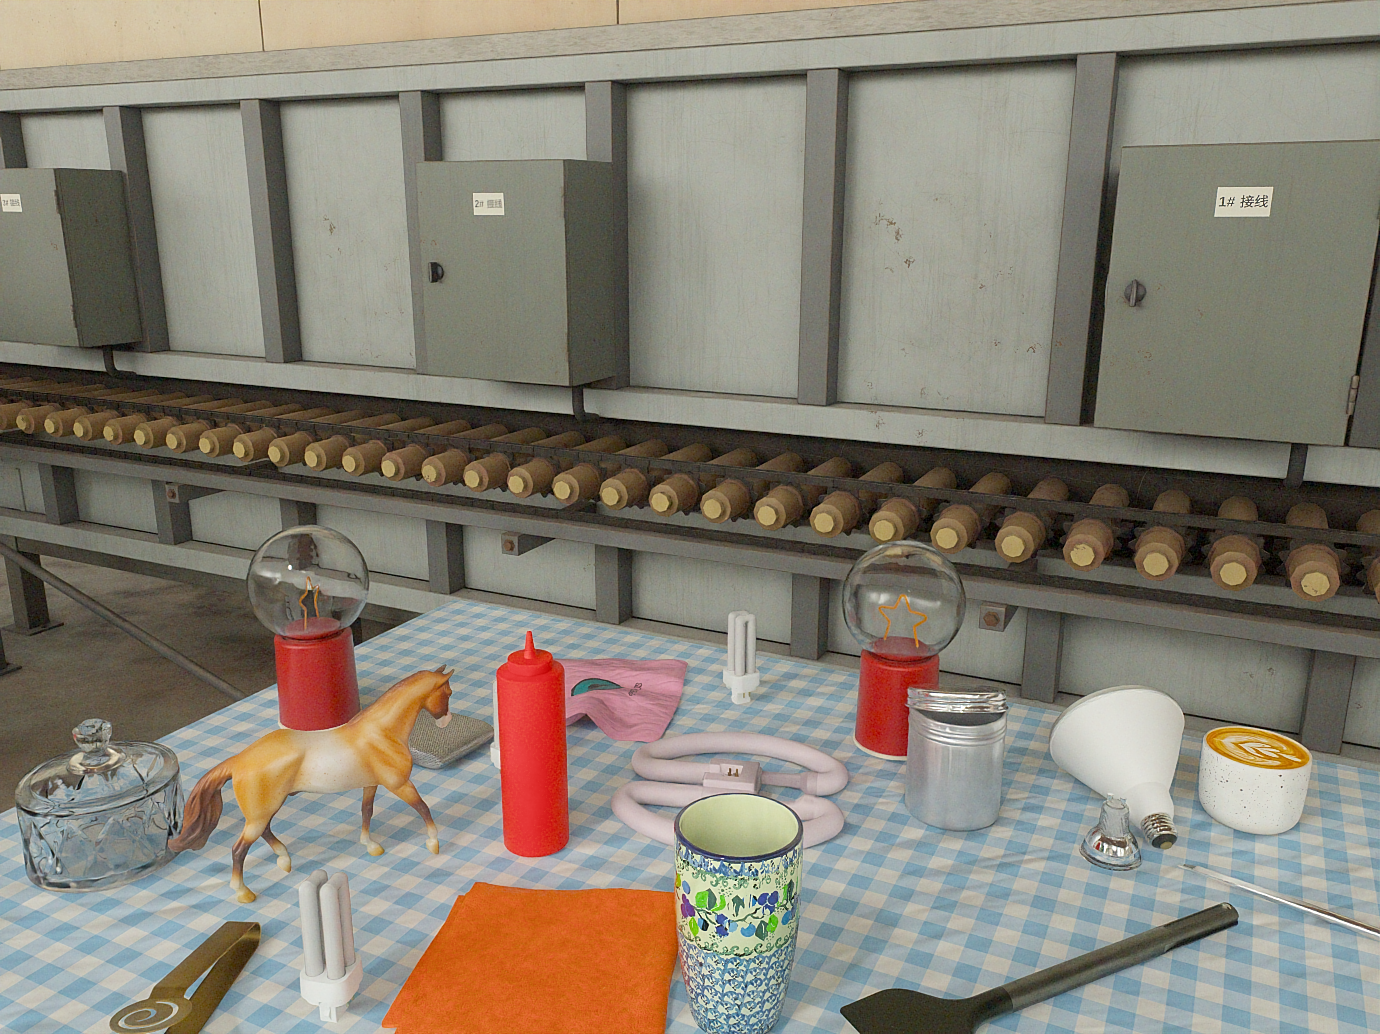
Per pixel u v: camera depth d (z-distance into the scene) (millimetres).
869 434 2125
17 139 3027
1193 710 2047
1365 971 807
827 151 2036
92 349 3024
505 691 908
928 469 2158
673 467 2031
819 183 2056
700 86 2177
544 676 909
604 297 2260
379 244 2605
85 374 3158
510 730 914
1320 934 847
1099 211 1863
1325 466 1804
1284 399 1647
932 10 1906
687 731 1171
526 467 2100
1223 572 1587
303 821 999
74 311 2749
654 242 2298
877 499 1999
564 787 944
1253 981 795
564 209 2086
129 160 2817
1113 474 2011
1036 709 1226
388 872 922
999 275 2016
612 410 2360
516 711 907
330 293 2703
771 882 692
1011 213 1983
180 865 932
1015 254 1996
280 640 1152
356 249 2637
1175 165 1637
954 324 2071
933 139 2011
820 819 961
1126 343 1722
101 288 2810
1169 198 1650
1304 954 824
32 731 3242
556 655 1371
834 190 2049
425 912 869
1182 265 1664
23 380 3183
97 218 2779
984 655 2197
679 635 2427
